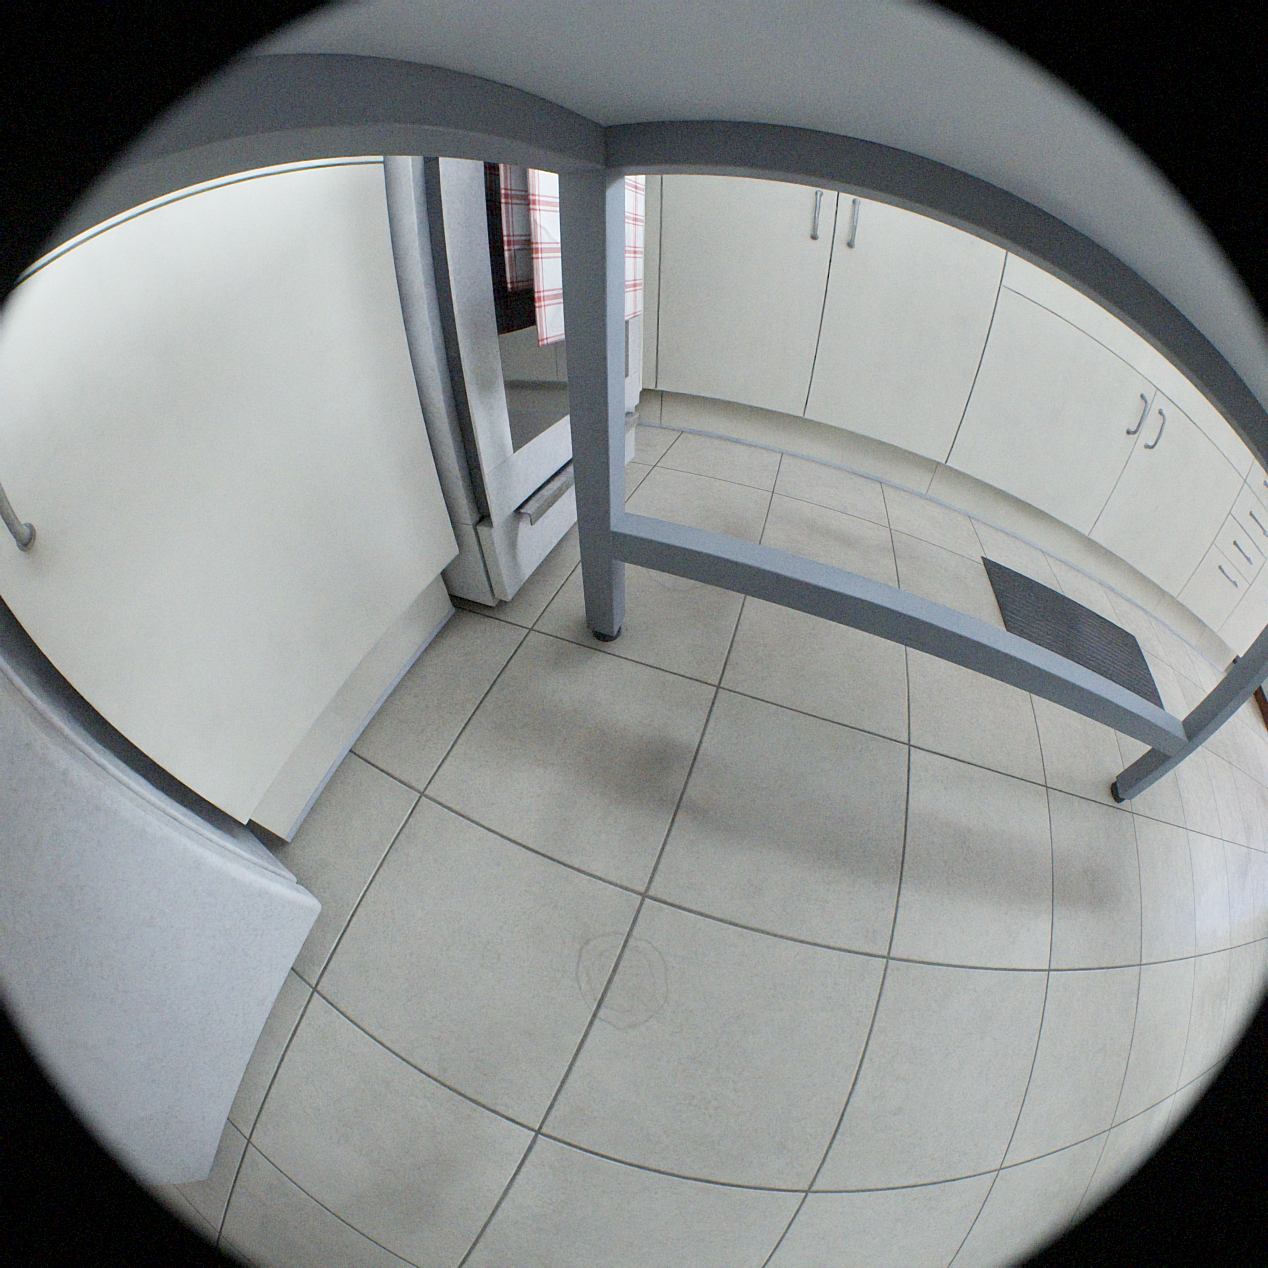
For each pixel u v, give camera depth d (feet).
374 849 1.618
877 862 1.596
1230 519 1.253
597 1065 1.123
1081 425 2.131
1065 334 1.682
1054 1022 0.882
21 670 0.295
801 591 1.661
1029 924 1.263
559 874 1.613
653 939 1.450
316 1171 0.556
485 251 1.126
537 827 1.738
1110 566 2.895
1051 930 1.206
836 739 2.001
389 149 0.331
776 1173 0.767
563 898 1.550
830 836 1.692
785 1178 0.743
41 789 0.274
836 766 1.908
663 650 2.355
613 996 1.304
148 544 0.650
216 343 0.605
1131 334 1.195
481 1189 0.707
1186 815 1.298
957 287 1.990
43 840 0.252
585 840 1.708
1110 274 0.317
